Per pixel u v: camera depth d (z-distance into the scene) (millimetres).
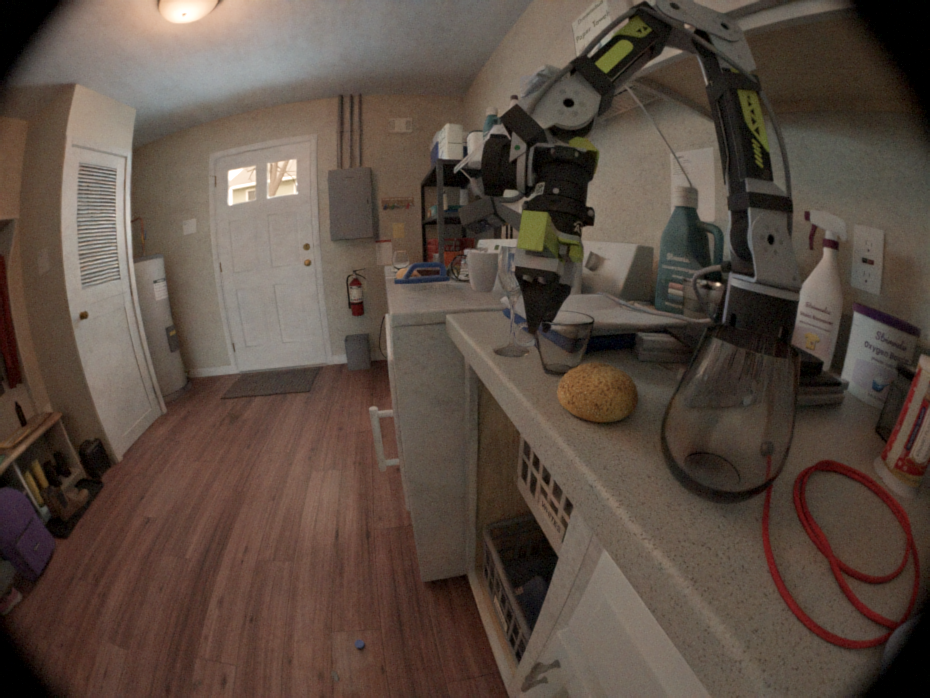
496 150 303
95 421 1171
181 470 1373
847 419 186
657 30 186
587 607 216
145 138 1636
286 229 2468
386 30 1286
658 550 129
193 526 1038
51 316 894
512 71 1427
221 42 942
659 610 116
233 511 1179
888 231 169
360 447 1728
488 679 620
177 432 1720
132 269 1561
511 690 485
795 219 376
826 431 181
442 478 790
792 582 78
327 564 1001
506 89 1554
